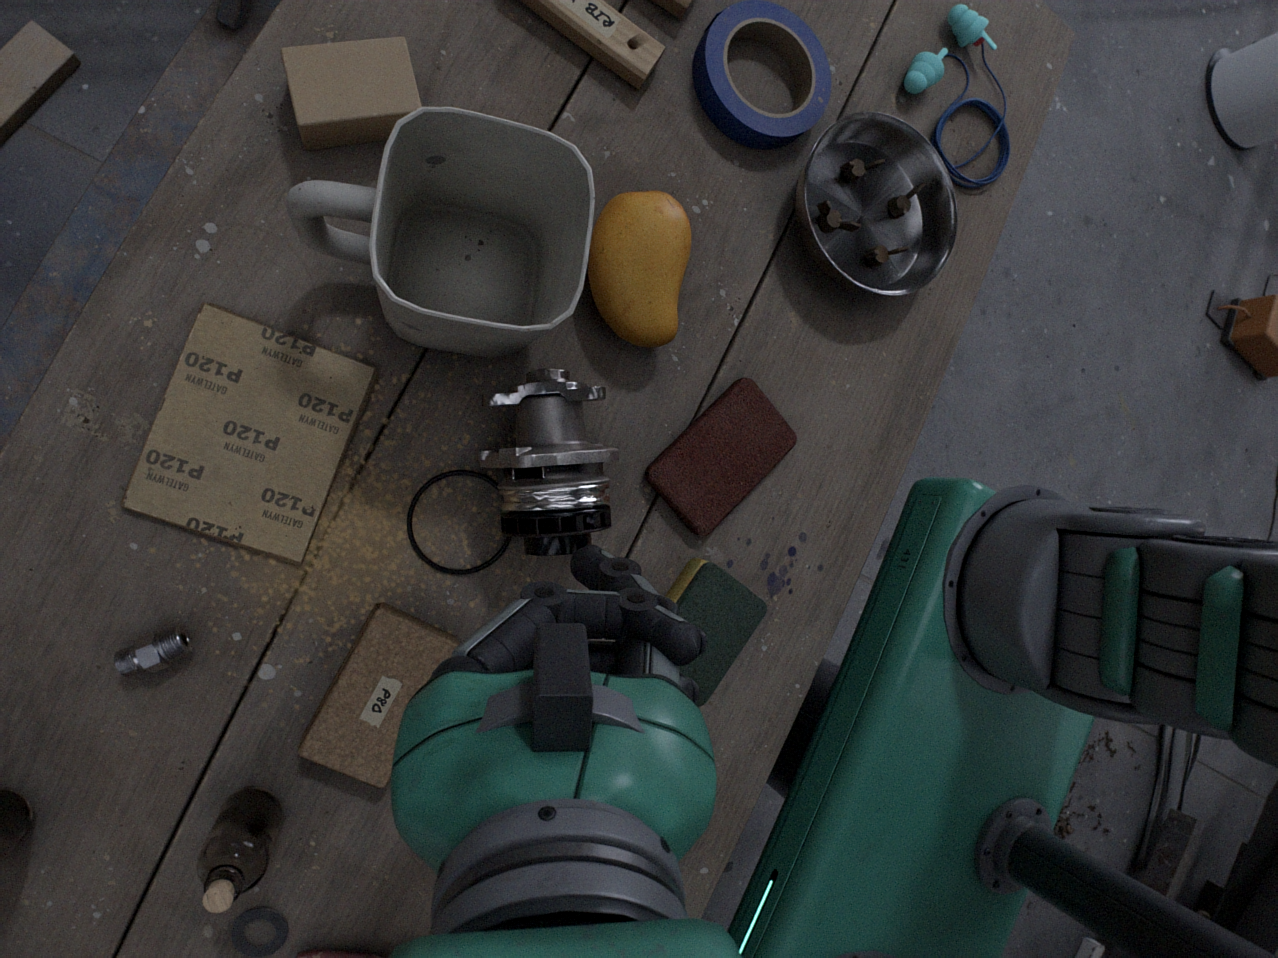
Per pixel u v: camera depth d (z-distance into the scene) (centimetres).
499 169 40.4
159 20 110.3
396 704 44.1
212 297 42.7
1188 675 39.3
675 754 18.3
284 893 44.5
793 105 55.0
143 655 39.9
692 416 52.9
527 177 40.9
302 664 44.7
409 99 42.4
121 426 41.3
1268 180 203.5
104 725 41.2
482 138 36.9
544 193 42.1
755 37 53.5
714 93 50.4
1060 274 173.1
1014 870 54.9
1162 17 186.7
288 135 43.8
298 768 44.7
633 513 51.5
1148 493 185.3
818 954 52.2
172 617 42.4
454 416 47.4
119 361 41.1
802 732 70.2
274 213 43.7
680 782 17.8
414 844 17.3
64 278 85.2
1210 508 194.7
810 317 55.8
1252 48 181.3
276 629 45.4
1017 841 55.6
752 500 54.5
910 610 55.6
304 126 40.8
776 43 53.6
